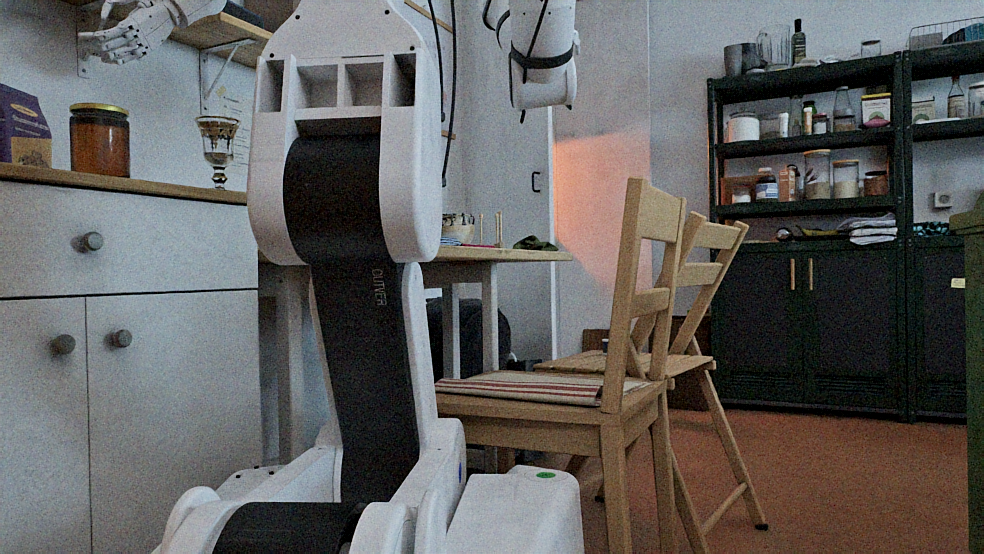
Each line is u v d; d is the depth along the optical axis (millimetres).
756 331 3074
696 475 2168
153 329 1120
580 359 1731
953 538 1630
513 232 2566
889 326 2837
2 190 915
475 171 2756
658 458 1366
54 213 977
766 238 3389
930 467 2204
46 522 961
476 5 2725
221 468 1242
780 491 1997
